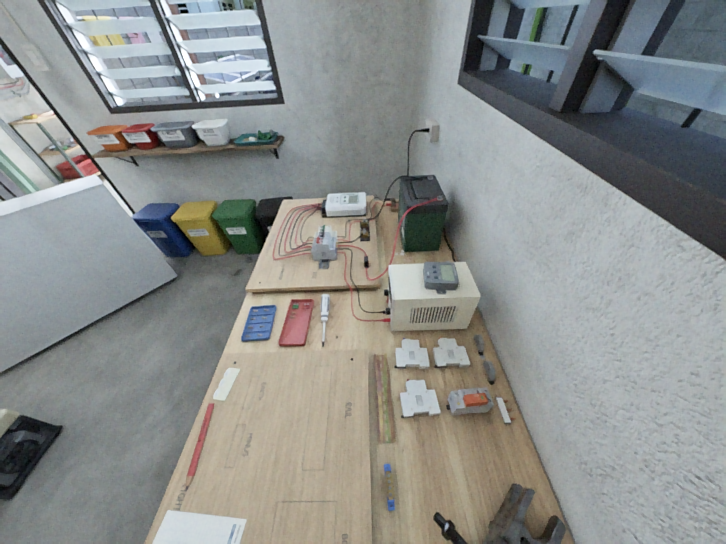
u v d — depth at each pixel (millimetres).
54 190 1562
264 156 1936
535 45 516
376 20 1424
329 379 610
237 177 2049
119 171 2008
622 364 338
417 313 731
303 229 1061
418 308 714
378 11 1399
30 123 2836
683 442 274
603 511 375
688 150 318
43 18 1409
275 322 777
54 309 1584
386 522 457
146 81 4692
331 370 625
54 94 1653
